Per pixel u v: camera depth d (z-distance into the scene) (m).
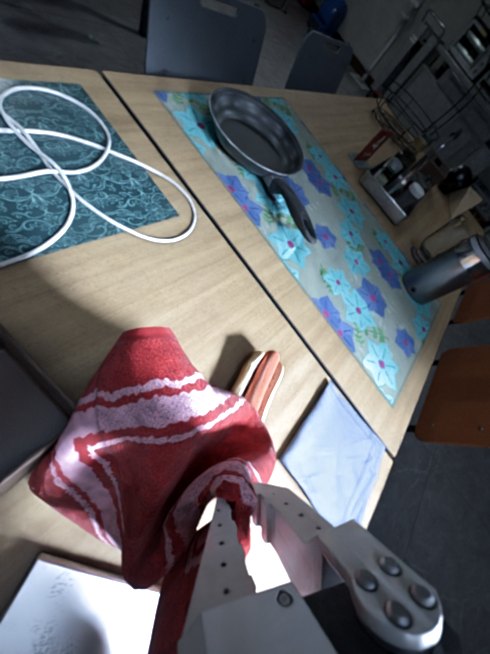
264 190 0.519
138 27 1.801
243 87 0.634
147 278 0.332
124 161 0.381
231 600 0.082
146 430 0.152
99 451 0.164
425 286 0.613
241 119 0.562
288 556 0.113
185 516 0.150
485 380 0.669
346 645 0.069
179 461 0.159
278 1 3.312
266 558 0.280
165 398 0.151
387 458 0.415
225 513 0.122
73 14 1.542
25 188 0.300
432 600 0.072
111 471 0.178
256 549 0.278
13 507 0.207
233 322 0.370
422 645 0.065
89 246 0.312
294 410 0.365
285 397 0.366
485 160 3.233
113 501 0.192
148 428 0.150
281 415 0.352
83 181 0.338
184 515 0.149
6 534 0.200
